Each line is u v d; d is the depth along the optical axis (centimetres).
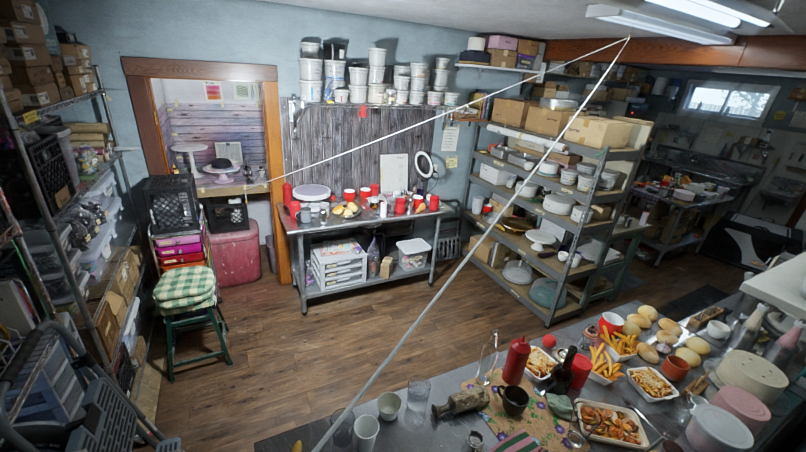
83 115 220.7
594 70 547.9
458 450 112.8
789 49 188.4
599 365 142.4
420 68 274.6
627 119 271.2
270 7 241.8
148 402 214.5
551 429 121.4
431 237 403.4
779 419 131.2
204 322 268.3
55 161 140.3
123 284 201.1
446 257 405.2
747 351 164.5
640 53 259.1
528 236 320.0
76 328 150.0
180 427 202.5
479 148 379.8
